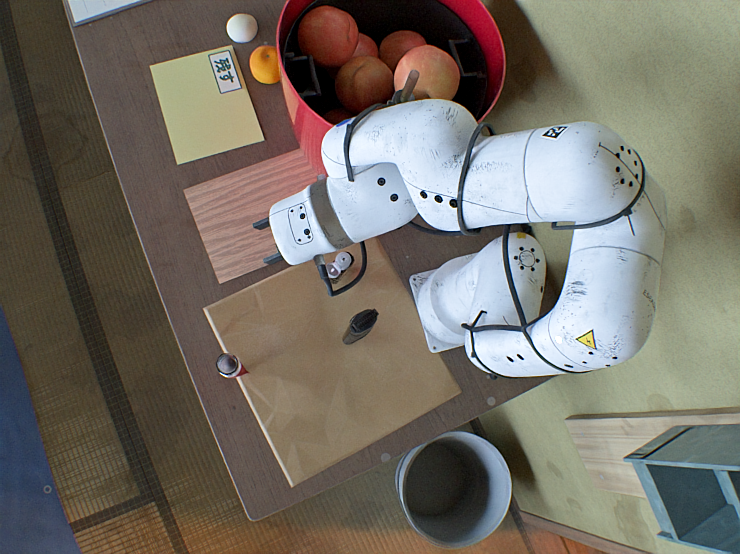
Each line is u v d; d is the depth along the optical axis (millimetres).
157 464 1463
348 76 763
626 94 657
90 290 1552
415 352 899
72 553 1370
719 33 505
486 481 1434
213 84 969
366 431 859
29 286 1530
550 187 432
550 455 1243
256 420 841
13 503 1378
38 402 1457
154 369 1524
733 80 512
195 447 1488
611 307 443
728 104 528
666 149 632
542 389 1167
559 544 1543
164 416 1497
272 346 872
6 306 1507
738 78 505
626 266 450
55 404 1463
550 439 1214
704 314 666
